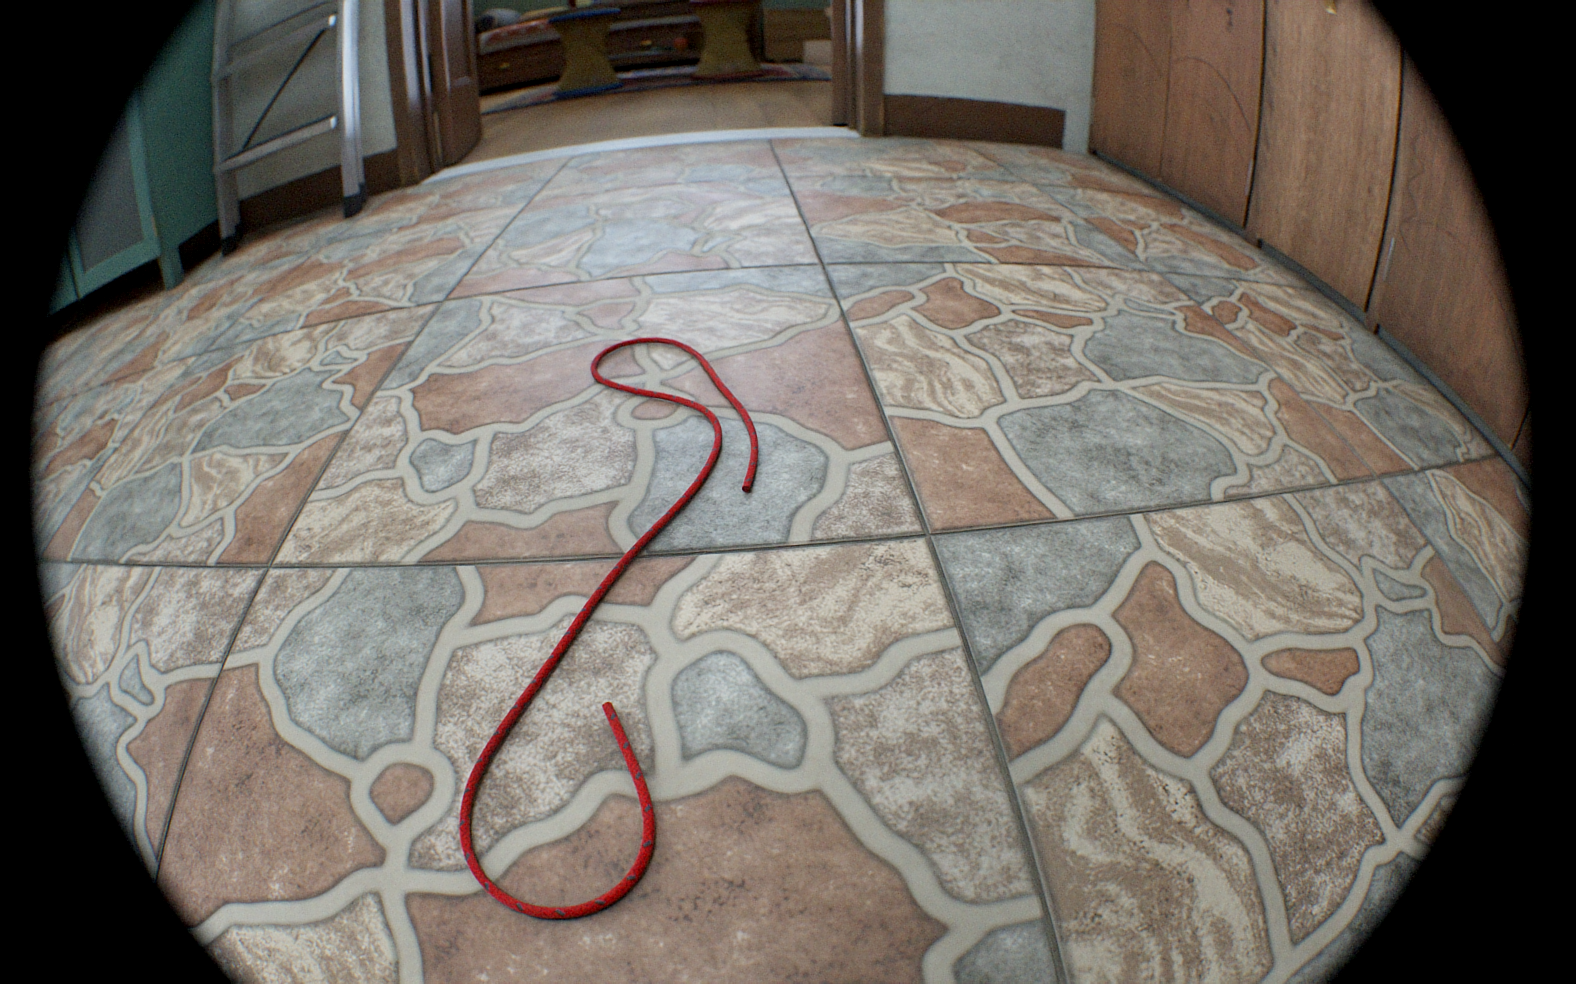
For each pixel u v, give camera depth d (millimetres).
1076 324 574
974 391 479
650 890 211
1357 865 169
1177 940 172
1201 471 399
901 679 289
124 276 1173
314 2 889
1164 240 818
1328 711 240
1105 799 230
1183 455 414
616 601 328
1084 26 1163
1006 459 414
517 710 269
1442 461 401
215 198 1065
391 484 405
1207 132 894
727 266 682
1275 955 151
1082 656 291
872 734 267
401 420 468
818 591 332
